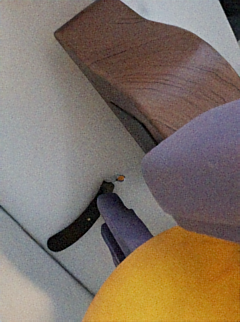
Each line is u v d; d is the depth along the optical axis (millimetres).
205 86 147
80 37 204
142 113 150
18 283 215
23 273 233
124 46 181
